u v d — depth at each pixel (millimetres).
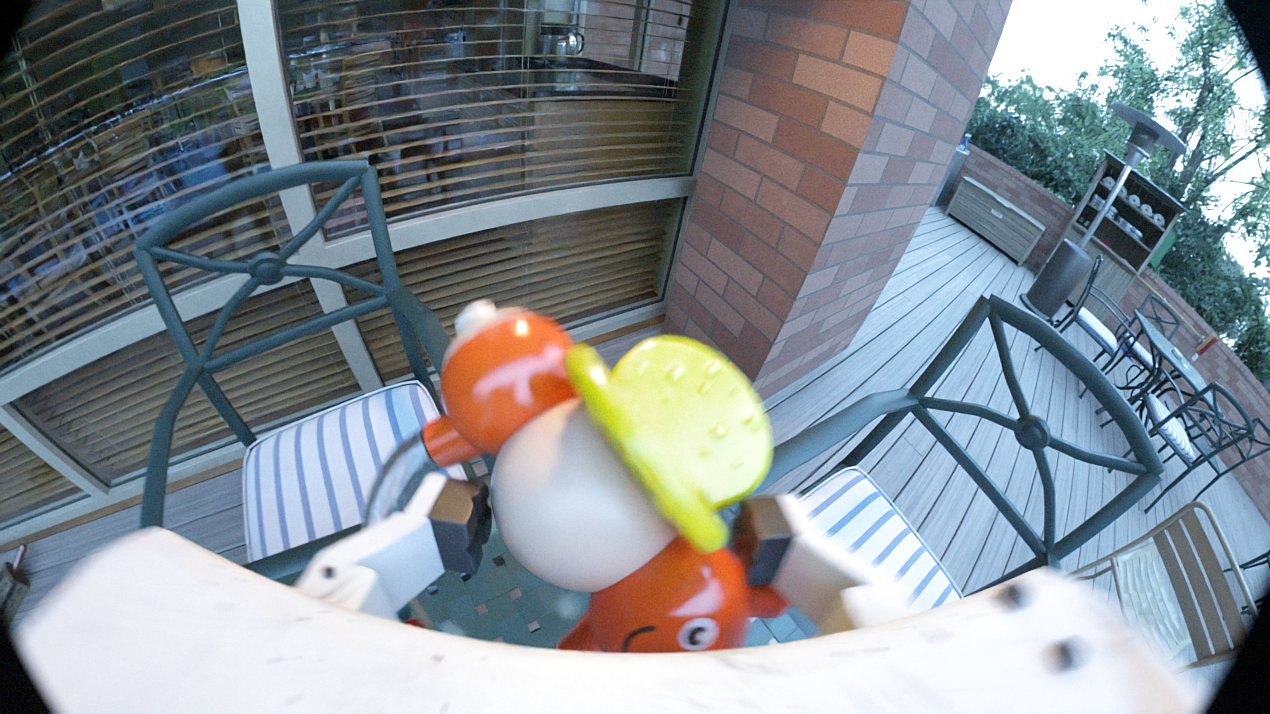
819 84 721
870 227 996
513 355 93
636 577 78
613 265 1624
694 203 1218
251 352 521
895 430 1413
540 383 94
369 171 547
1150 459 270
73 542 443
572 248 1443
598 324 1567
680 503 61
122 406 639
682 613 70
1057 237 3290
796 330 1156
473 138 1897
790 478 1214
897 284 2362
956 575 948
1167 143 1191
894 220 1081
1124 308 2643
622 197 1201
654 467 62
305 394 1120
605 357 1513
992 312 510
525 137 1263
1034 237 3256
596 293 1685
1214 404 677
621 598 76
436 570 75
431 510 74
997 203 3558
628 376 108
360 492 551
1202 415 887
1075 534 363
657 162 1552
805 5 653
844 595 59
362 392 1165
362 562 57
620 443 64
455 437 101
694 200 1213
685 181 1295
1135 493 285
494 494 86
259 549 430
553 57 1624
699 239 1254
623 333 1622
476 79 1599
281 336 550
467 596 283
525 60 1695
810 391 1519
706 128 1196
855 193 815
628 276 1733
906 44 549
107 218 1925
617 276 1644
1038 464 439
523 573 308
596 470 79
